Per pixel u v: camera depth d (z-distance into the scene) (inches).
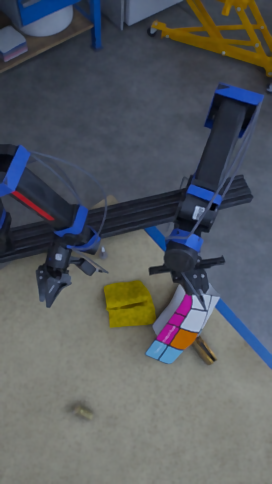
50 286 35.67
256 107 28.96
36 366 38.41
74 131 92.72
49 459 35.19
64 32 94.88
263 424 37.25
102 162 89.60
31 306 40.77
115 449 35.81
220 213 85.66
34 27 91.68
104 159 89.96
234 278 79.70
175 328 36.14
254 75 102.93
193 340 37.61
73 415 36.81
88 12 110.08
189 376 38.72
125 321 40.42
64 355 38.95
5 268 42.30
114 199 46.42
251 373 39.13
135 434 36.41
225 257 81.48
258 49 95.07
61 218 32.28
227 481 35.11
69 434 36.13
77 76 99.75
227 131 28.20
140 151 91.33
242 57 102.14
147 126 94.36
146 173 88.97
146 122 94.83
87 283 42.05
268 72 99.90
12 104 95.13
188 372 38.87
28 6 79.49
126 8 101.82
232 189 46.54
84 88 98.23
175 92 99.11
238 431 36.91
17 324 39.96
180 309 35.10
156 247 44.16
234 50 101.55
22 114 94.02
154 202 45.11
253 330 75.60
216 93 29.07
